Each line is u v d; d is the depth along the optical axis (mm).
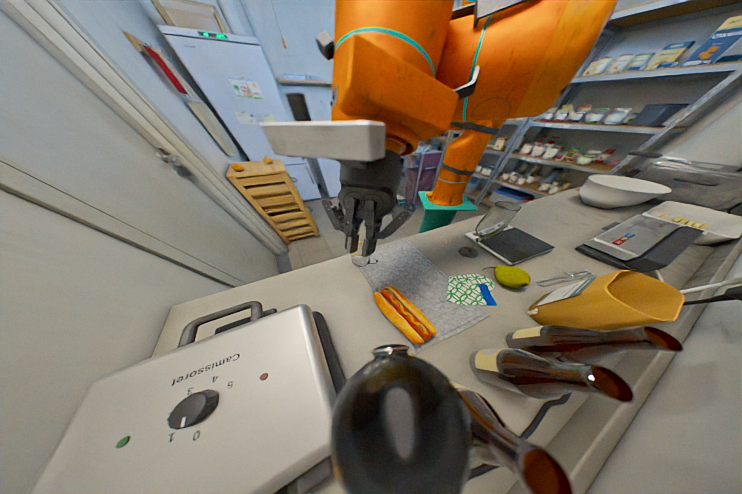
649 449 176
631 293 284
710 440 160
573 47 136
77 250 275
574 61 141
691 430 173
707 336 267
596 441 194
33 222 247
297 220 1603
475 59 160
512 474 201
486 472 202
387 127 143
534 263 478
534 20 137
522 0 135
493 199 2423
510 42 146
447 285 411
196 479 138
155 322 326
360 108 128
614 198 671
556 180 1816
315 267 459
